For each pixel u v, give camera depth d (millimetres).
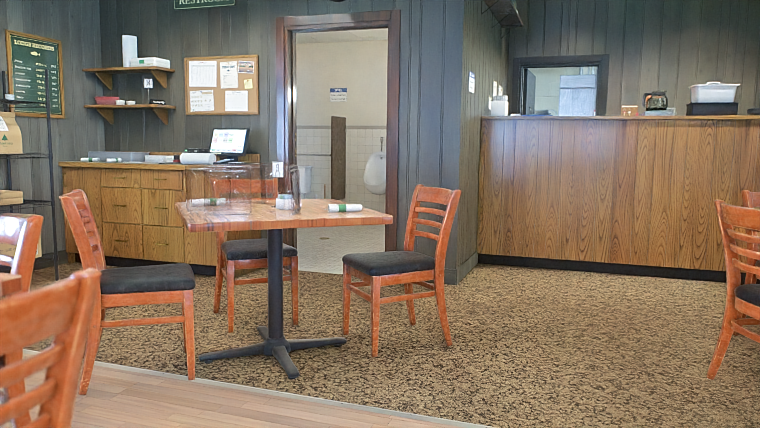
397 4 4503
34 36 4773
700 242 4808
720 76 6157
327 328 3454
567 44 6610
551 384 2680
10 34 4585
